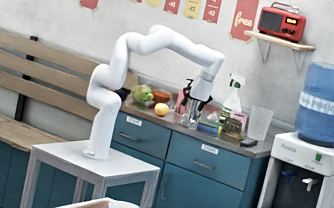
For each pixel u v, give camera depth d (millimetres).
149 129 4667
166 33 4276
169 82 5105
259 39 4800
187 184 4561
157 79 5141
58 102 5454
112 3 5288
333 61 4586
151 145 4665
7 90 5738
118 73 4283
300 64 4679
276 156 4415
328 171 4277
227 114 4755
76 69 5373
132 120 4720
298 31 4579
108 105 4284
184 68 5050
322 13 4606
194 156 4533
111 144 4797
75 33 5439
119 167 4297
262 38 4589
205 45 4974
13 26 5695
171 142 4601
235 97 4740
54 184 5060
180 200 4586
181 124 4604
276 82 4758
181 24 5048
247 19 4830
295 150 4360
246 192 4427
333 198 4415
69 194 5007
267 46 4774
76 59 5370
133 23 5217
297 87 4696
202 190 4516
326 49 4603
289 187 4515
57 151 4328
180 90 4840
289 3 4700
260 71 4804
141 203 4462
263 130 4713
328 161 4273
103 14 5325
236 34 4869
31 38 5572
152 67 5160
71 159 4249
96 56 5364
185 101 4567
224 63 4916
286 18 4601
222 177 4454
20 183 5192
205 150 4498
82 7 5404
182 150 4568
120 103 4324
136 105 4814
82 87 5355
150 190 4430
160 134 4633
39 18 5581
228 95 4911
